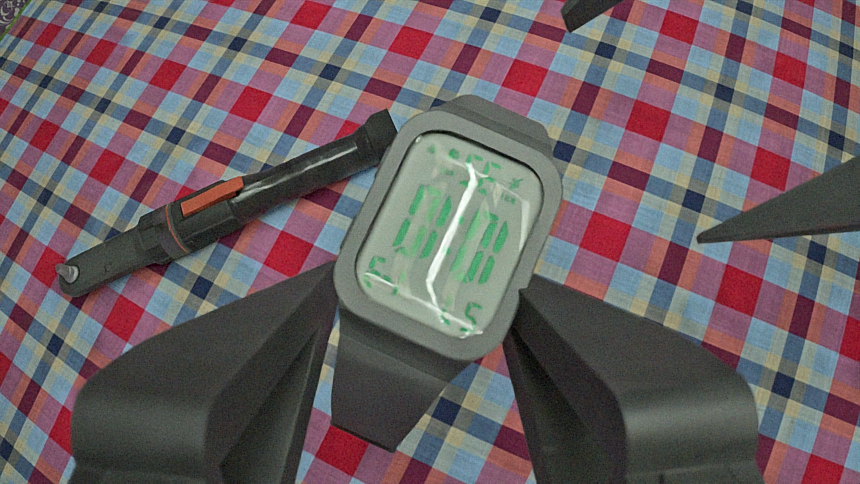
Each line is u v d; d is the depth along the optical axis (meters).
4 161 0.463
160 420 0.069
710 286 0.346
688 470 0.070
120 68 0.478
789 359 0.322
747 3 0.418
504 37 0.432
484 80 0.420
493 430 0.334
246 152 0.425
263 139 0.427
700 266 0.351
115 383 0.073
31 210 0.438
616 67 0.410
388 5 0.458
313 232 0.394
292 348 0.107
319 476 0.337
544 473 0.106
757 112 0.383
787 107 0.381
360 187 0.402
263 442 0.107
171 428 0.069
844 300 0.328
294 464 0.110
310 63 0.447
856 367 0.312
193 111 0.447
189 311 0.386
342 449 0.341
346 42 0.449
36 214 0.435
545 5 0.438
